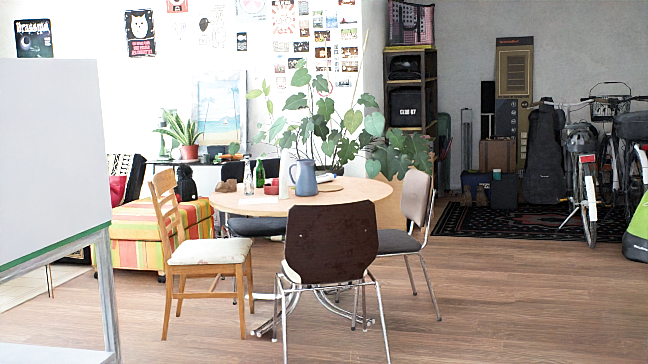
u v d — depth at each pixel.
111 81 6.086
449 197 7.162
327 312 3.982
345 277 3.132
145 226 4.568
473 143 7.435
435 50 6.722
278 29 5.541
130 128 6.116
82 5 6.033
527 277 4.475
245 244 3.792
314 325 3.791
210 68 5.782
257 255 5.240
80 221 2.684
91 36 6.063
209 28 5.716
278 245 5.508
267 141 5.750
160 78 5.938
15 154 2.323
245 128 5.687
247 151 5.821
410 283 4.444
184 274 3.951
